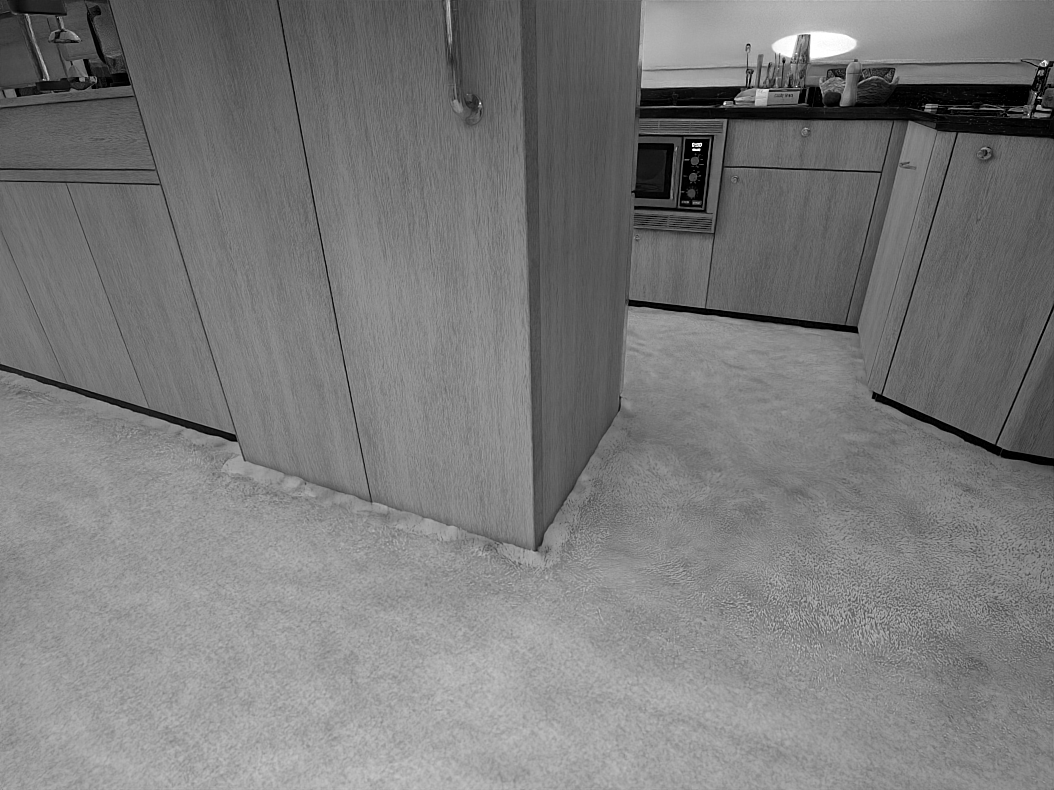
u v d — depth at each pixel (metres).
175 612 1.203
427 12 0.887
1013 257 1.433
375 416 1.360
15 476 1.668
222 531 1.431
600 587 1.237
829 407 1.885
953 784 0.851
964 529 1.347
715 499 1.483
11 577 1.300
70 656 1.107
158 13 1.109
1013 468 1.550
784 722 0.954
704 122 2.277
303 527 1.438
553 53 0.958
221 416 1.742
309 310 1.297
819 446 1.685
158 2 1.098
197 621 1.181
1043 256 1.375
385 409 1.334
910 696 0.984
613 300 1.593
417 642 1.125
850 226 2.229
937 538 1.323
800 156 2.197
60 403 2.082
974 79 2.276
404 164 1.026
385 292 1.177
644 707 0.990
